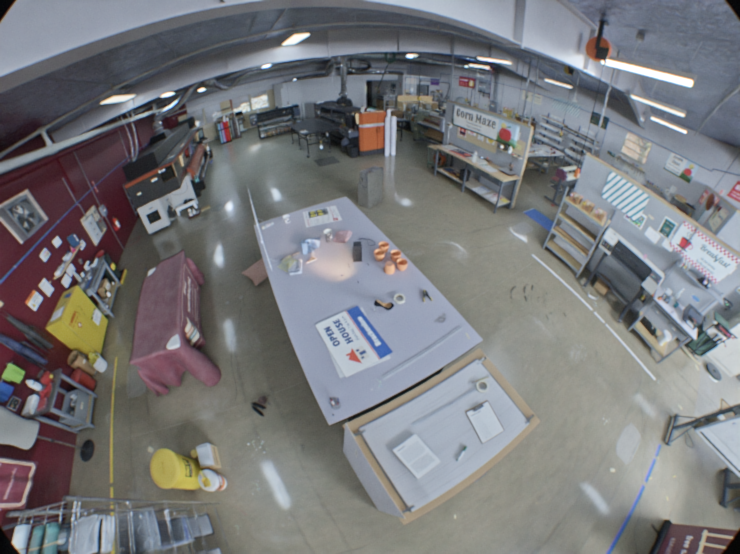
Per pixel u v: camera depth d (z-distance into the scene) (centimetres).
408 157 806.7
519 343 315.0
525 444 214.5
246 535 144.8
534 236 495.1
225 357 304.6
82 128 243.5
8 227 134.6
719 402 155.2
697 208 369.9
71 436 156.2
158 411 230.9
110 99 201.4
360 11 258.7
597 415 215.7
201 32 178.2
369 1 85.7
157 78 288.0
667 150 446.8
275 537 148.9
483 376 197.1
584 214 345.7
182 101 516.7
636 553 83.2
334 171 720.8
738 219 157.4
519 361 295.2
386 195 604.3
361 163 763.4
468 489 188.3
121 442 183.3
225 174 786.7
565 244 442.5
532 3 113.2
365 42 450.1
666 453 143.1
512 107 1045.4
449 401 183.9
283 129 1125.8
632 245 303.6
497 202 532.6
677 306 214.8
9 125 94.6
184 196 604.7
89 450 157.4
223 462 203.1
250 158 888.3
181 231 534.3
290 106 1079.0
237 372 290.4
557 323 332.5
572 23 137.1
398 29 442.4
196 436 219.4
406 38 474.7
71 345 219.3
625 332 299.8
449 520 165.0
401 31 455.4
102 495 126.7
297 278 284.2
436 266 427.4
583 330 317.0
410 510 122.7
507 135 486.9
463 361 209.7
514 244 472.5
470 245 467.8
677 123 371.3
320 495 190.3
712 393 169.5
